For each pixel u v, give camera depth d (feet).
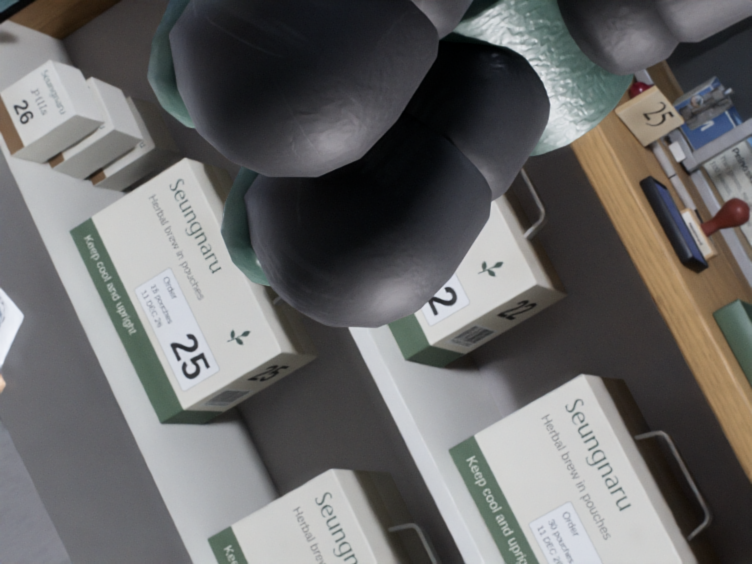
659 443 7.918
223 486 7.979
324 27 0.334
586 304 8.058
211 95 0.339
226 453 8.166
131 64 8.799
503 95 0.382
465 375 7.981
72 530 3.308
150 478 3.652
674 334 6.799
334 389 8.375
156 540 3.547
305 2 0.334
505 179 0.389
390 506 7.780
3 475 3.061
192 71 0.341
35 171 7.971
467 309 7.353
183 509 7.566
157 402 7.779
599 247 8.059
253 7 0.335
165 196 7.825
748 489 7.791
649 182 7.008
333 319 0.385
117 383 7.634
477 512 7.243
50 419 3.440
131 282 7.847
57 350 3.595
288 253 0.378
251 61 0.335
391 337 7.424
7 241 3.644
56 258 7.732
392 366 7.263
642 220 6.864
